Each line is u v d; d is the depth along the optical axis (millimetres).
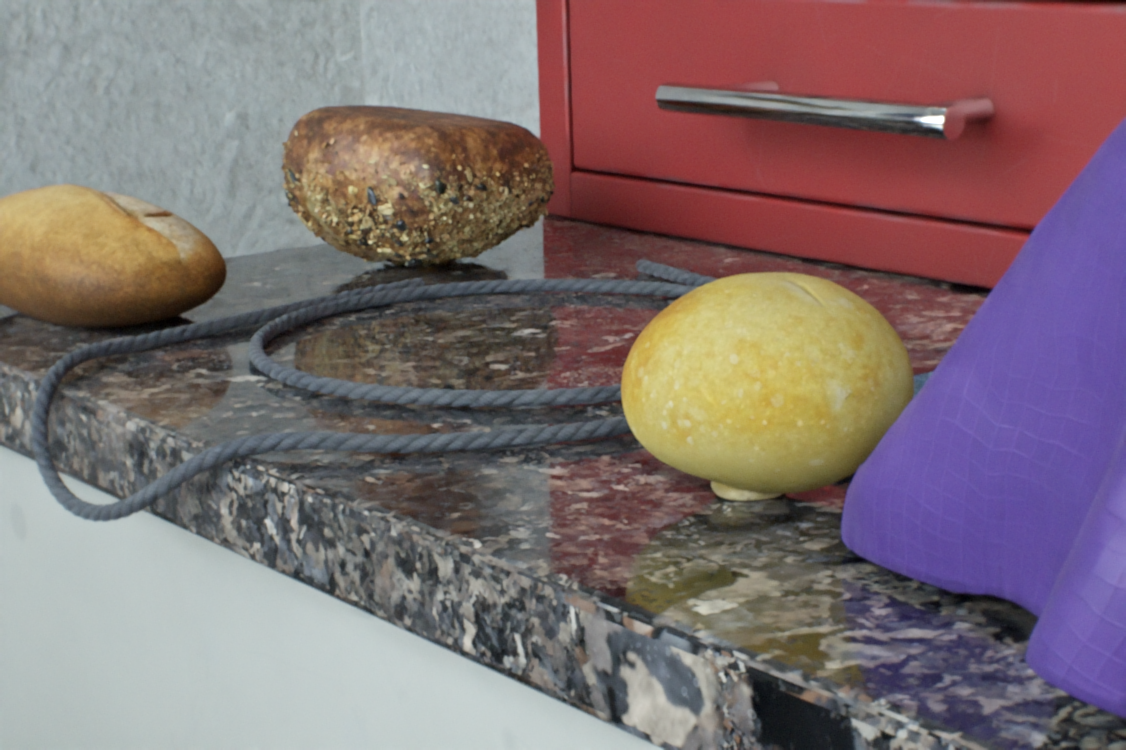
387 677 611
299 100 1547
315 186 841
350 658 626
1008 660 432
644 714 468
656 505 543
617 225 958
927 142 805
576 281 814
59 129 1440
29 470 791
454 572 519
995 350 441
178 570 707
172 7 1475
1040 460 434
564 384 672
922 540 464
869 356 518
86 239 748
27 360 727
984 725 400
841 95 836
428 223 827
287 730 664
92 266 742
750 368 511
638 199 943
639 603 471
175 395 672
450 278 852
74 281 743
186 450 621
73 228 753
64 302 748
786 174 867
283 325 756
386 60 1549
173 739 730
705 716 451
